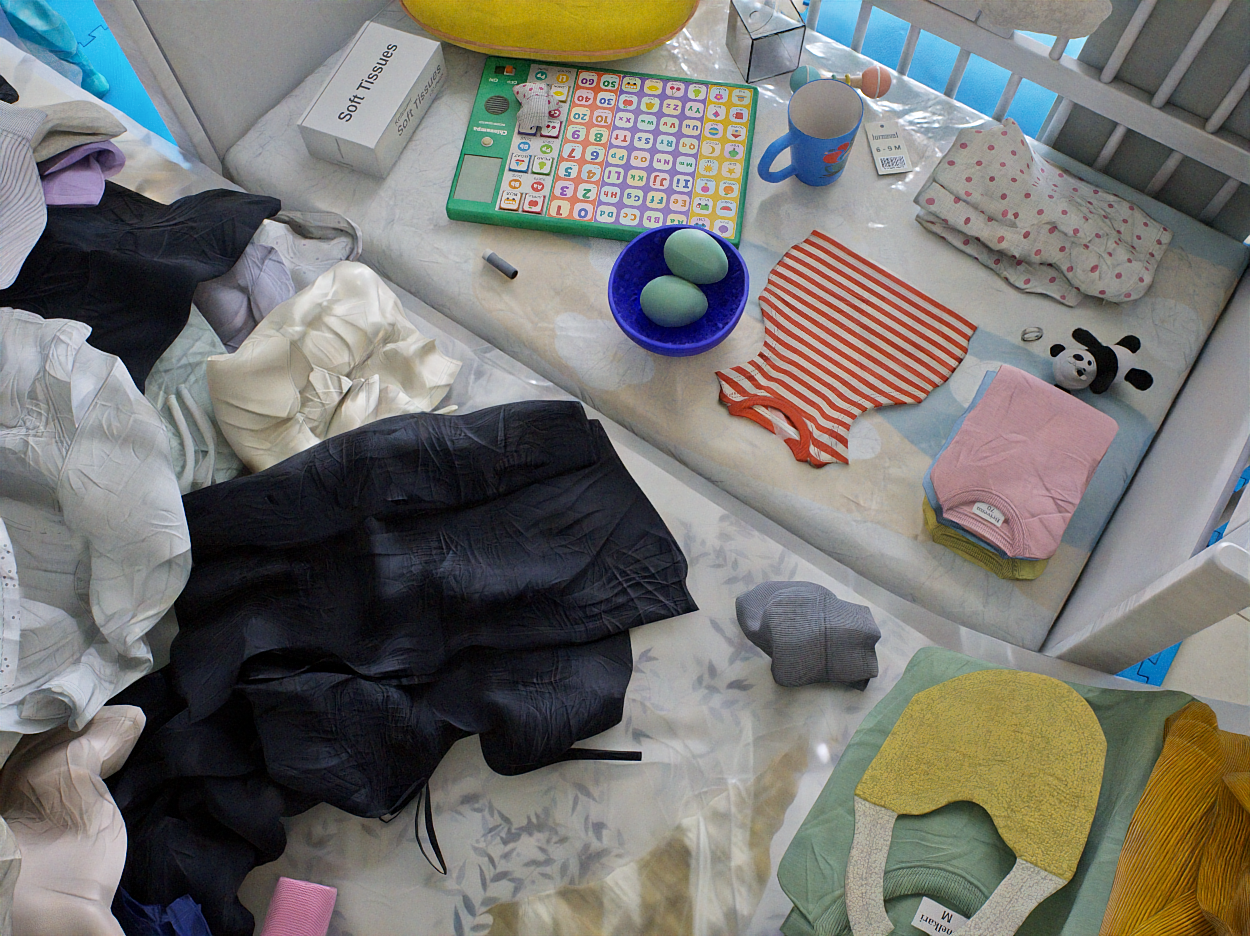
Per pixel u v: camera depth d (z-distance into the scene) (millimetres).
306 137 1294
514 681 1011
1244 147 1210
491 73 1360
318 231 1233
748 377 1193
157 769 943
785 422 1173
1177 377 1208
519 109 1335
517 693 1001
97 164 1126
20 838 866
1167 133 1248
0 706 888
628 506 1093
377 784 961
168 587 987
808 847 850
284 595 1036
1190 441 1026
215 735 935
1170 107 1235
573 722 973
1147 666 1635
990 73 2145
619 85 1354
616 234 1263
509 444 1084
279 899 888
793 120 1265
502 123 1325
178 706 987
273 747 927
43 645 922
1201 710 760
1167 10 1157
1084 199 1279
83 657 953
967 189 1254
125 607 966
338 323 1136
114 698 964
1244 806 689
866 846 836
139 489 950
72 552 969
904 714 914
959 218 1259
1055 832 777
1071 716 839
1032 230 1232
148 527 958
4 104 1062
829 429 1167
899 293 1242
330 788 927
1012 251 1242
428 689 1004
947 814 836
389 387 1117
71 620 954
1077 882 769
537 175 1291
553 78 1357
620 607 1045
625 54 1342
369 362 1141
